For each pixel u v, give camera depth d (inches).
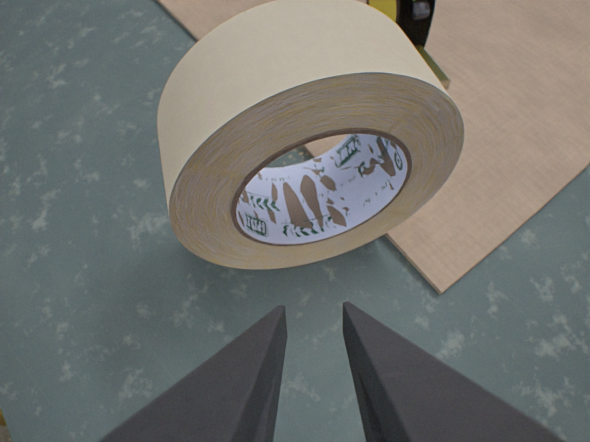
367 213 8.23
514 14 13.65
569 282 8.74
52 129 11.86
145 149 11.21
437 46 12.67
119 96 12.38
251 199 8.29
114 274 9.36
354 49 5.22
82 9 15.30
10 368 8.27
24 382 8.12
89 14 15.04
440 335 8.35
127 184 10.64
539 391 7.62
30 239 9.93
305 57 5.10
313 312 8.74
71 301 9.05
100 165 11.02
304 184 9.06
